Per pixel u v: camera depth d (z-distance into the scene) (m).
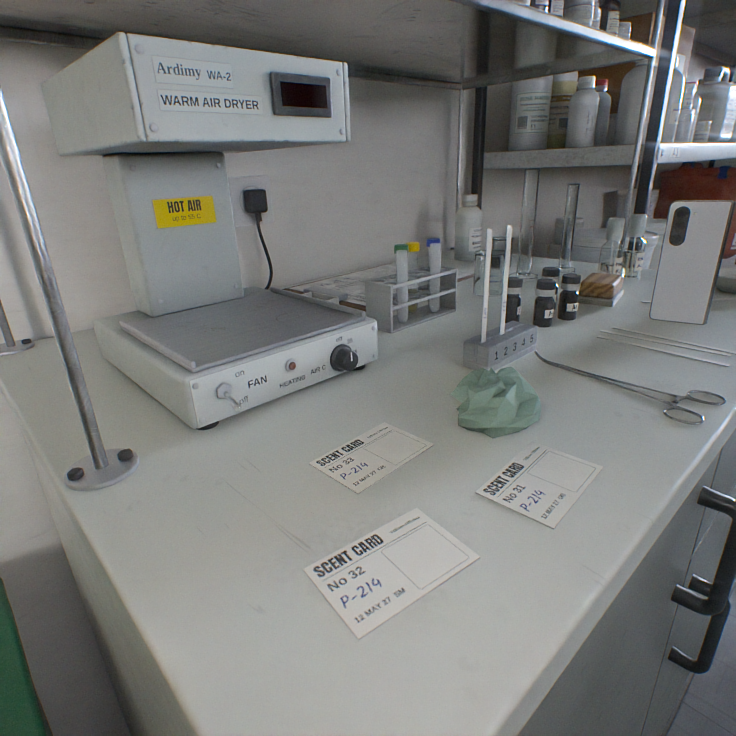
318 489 0.341
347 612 0.245
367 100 0.990
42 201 0.665
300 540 0.295
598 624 0.313
